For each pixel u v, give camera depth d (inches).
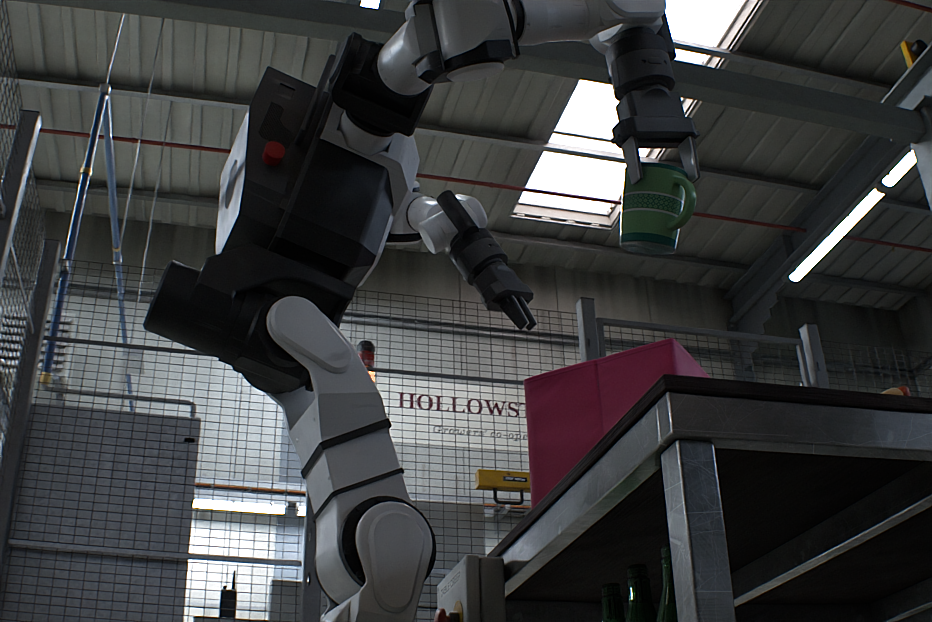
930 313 413.84
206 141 329.16
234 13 159.83
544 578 67.01
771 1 275.60
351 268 61.52
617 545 60.45
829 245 346.91
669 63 54.14
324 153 62.18
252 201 60.08
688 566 37.89
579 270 403.37
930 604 71.87
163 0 156.84
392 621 51.86
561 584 68.61
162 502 132.42
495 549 62.23
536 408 65.13
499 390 368.28
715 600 37.21
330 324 58.60
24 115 118.17
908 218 372.34
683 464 39.70
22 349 134.74
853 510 54.76
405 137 65.13
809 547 58.63
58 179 342.02
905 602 74.50
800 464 48.96
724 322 409.00
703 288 414.74
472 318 380.46
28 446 131.28
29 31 280.78
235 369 59.25
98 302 346.28
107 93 164.51
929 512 57.25
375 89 60.44
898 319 434.71
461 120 323.27
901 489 50.80
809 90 184.71
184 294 56.75
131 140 310.70
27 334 135.95
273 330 57.06
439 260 389.33
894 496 51.31
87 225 359.49
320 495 57.27
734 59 291.01
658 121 53.09
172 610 126.00
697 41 300.23
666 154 338.01
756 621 75.85
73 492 129.96
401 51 53.56
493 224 374.10
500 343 378.22
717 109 319.38
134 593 124.37
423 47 52.20
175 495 133.33
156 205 360.10
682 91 178.56
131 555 128.02
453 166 342.71
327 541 55.77
